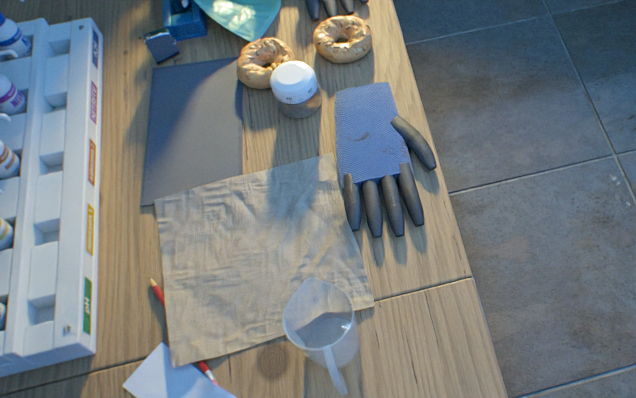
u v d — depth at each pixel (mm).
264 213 891
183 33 1044
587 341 1709
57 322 774
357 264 851
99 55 1027
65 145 904
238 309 822
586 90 2137
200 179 916
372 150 919
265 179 919
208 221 886
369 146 923
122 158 940
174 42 1005
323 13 1084
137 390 772
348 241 864
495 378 776
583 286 1787
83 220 844
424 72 2179
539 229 1877
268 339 801
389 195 883
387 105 963
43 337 766
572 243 1854
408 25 2289
